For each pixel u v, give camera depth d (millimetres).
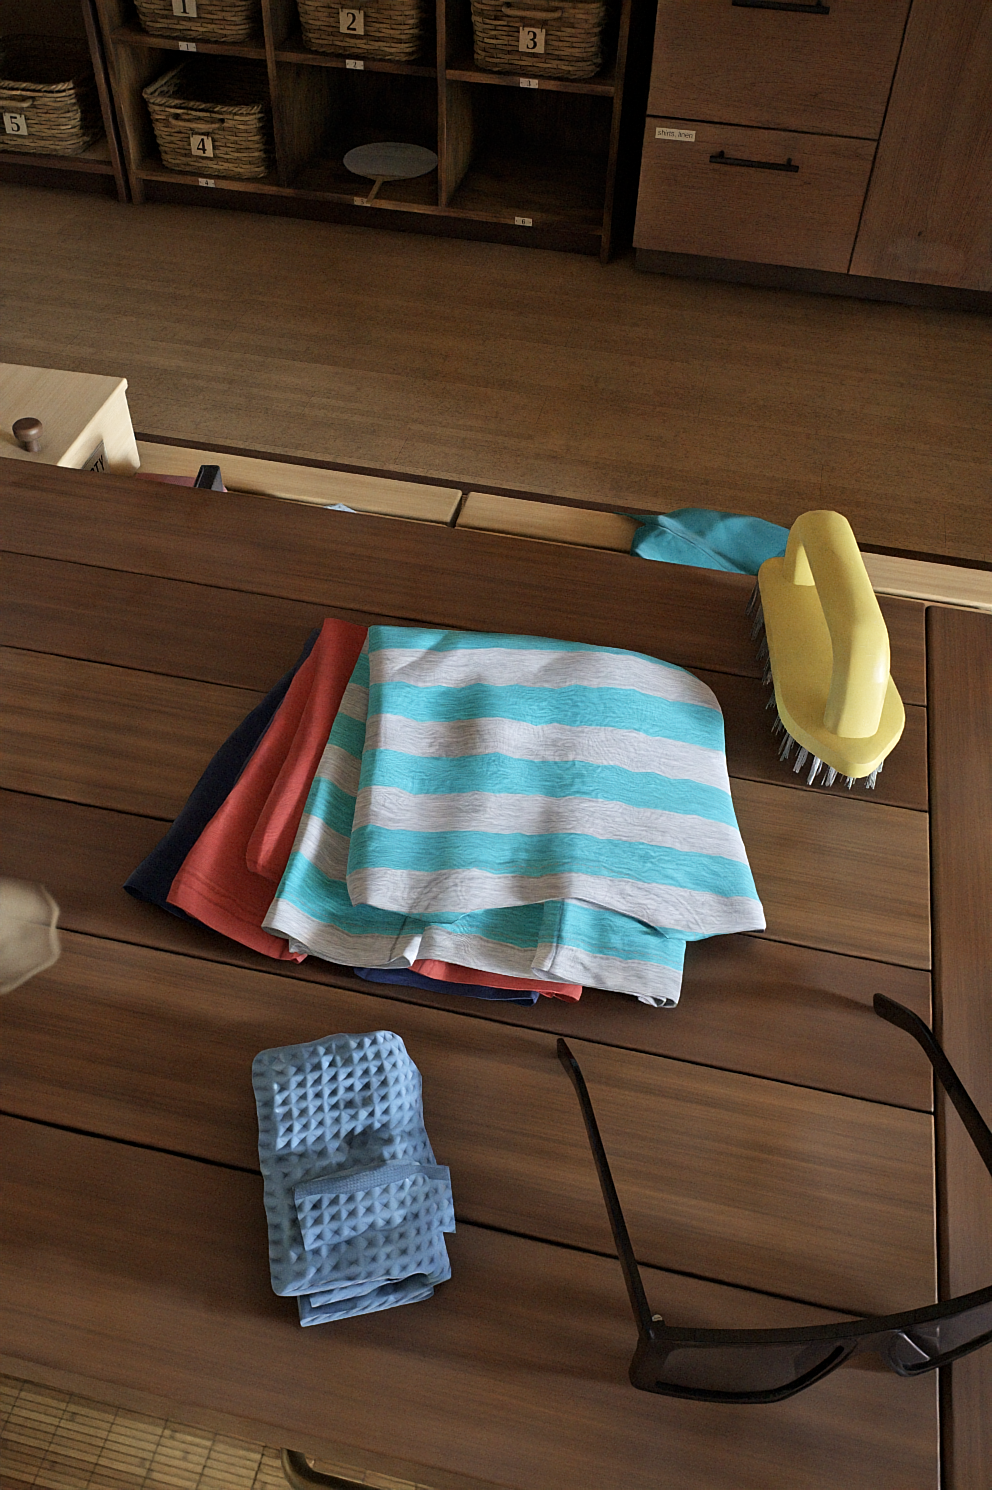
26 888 573
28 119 2733
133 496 787
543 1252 463
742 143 2349
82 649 687
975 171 2294
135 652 686
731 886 569
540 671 630
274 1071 477
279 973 545
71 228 2707
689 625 714
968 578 1236
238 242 2680
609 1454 417
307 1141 460
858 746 598
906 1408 429
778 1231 470
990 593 1220
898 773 638
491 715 610
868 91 2240
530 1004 534
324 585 730
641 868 564
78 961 546
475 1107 502
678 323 2480
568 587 735
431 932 537
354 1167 451
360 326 2438
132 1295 448
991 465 2154
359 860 554
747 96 2290
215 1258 458
